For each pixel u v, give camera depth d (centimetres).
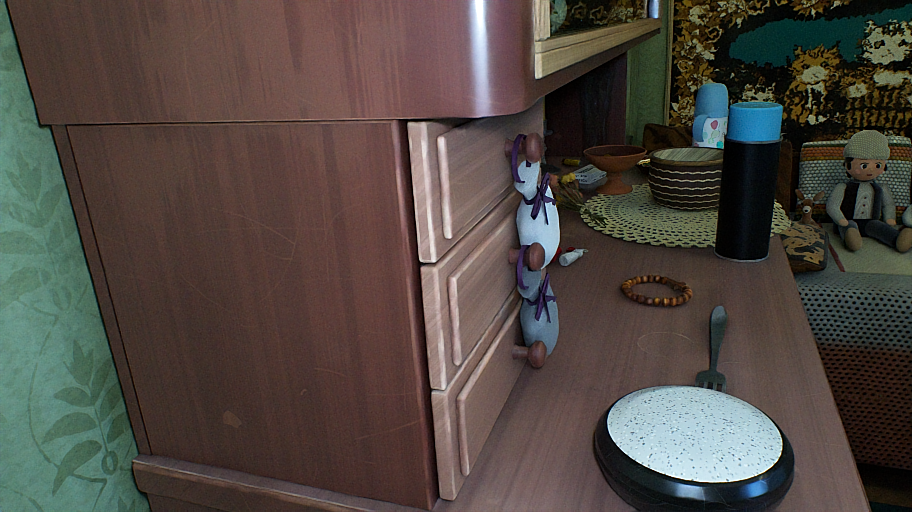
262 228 41.7
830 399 54.8
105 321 49.7
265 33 36.0
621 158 116.2
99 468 53.8
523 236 53.1
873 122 211.1
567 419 54.5
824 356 163.5
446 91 33.6
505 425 54.3
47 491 49.4
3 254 45.2
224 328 45.8
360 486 46.5
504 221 51.5
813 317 161.2
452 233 39.9
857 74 208.2
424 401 42.5
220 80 38.0
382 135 36.6
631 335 68.0
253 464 49.6
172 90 39.4
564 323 71.7
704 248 91.3
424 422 42.8
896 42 201.9
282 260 42.0
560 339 68.2
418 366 41.4
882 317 155.9
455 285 41.0
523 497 45.9
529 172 51.3
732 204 83.8
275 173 39.9
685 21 219.5
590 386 59.2
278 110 37.4
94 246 47.4
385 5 33.2
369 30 33.9
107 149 43.8
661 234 98.2
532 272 54.4
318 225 40.1
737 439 42.7
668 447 42.4
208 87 38.5
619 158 116.2
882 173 198.3
